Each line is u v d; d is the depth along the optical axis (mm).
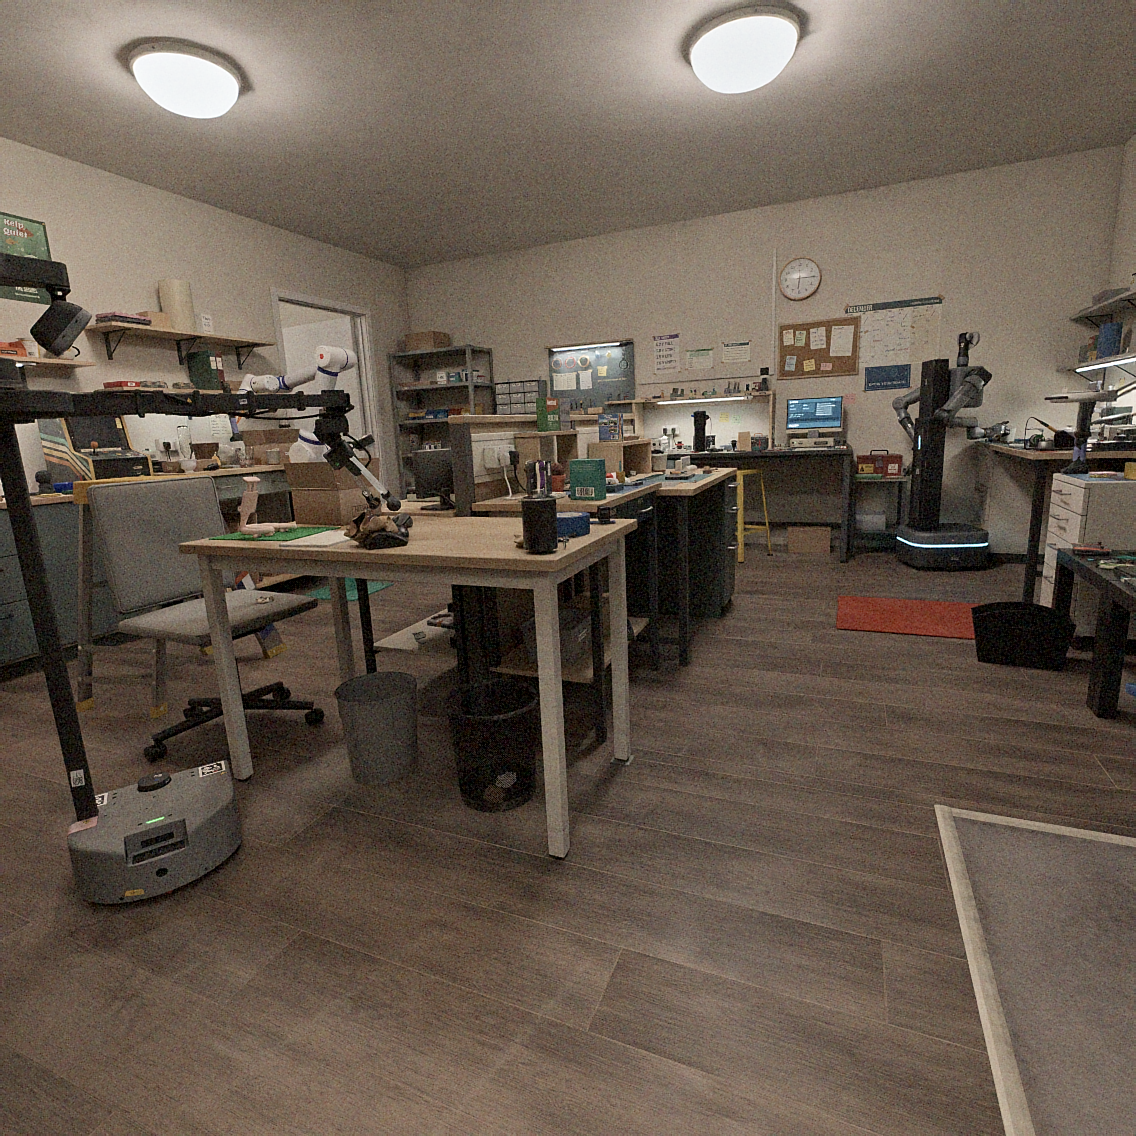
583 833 1624
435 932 1325
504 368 5884
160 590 2224
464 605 2175
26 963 1295
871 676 2509
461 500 2094
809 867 1464
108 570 2089
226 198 4130
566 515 1676
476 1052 1065
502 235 5189
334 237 5035
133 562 2141
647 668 2701
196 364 4076
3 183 3205
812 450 4347
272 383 3967
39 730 2378
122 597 2116
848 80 3035
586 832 1628
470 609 2169
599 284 5383
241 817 1765
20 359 3140
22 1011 1184
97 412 1370
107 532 2082
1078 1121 920
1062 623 2432
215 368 4067
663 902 1378
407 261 5830
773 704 2305
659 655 2845
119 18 2355
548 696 1439
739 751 1990
